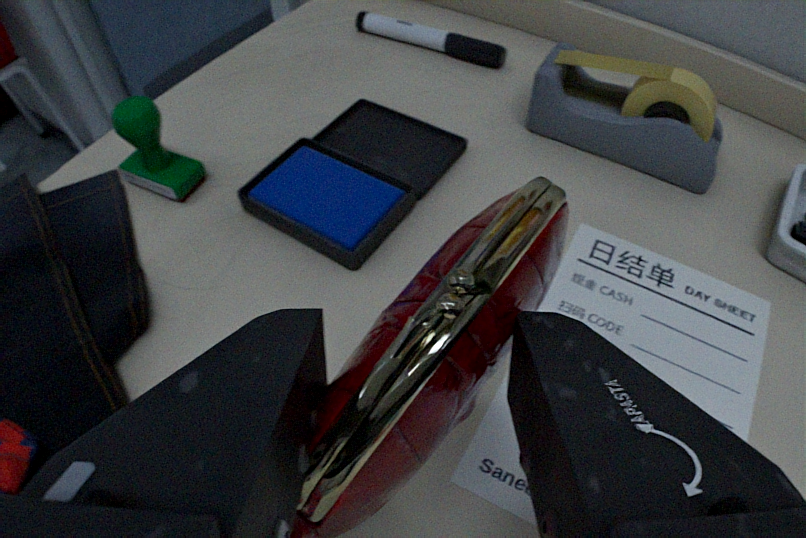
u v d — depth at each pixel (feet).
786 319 0.862
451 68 1.334
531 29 1.430
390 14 1.522
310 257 0.968
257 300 0.913
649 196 1.048
